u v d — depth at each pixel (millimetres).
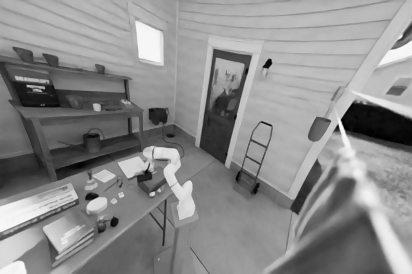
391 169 5278
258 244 2089
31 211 1137
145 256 1723
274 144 2642
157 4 3008
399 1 1789
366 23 1894
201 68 3265
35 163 2497
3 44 2034
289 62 2287
